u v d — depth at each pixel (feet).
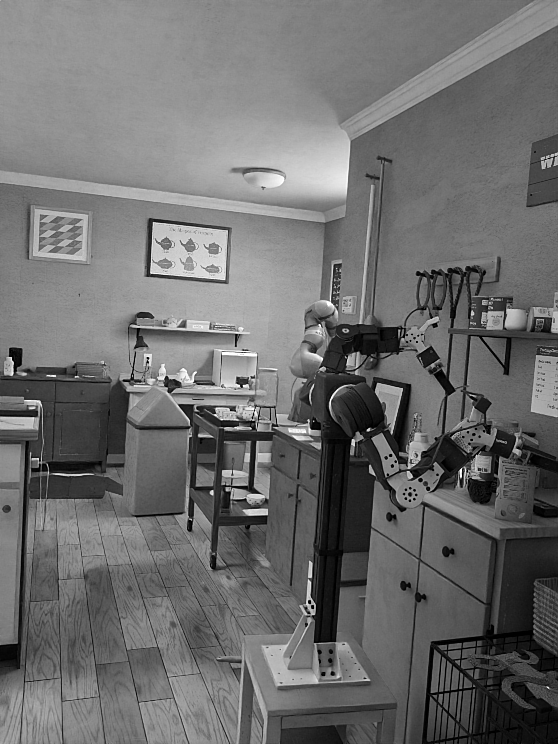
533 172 7.149
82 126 13.027
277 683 5.281
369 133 11.070
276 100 10.763
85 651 8.665
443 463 4.917
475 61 8.246
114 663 8.416
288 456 10.871
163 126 12.660
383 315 10.360
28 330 18.555
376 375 10.503
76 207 18.682
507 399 7.496
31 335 18.593
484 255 7.996
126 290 19.339
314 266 21.206
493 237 7.846
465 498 6.107
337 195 18.157
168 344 19.886
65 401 17.831
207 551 12.698
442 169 8.937
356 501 9.236
